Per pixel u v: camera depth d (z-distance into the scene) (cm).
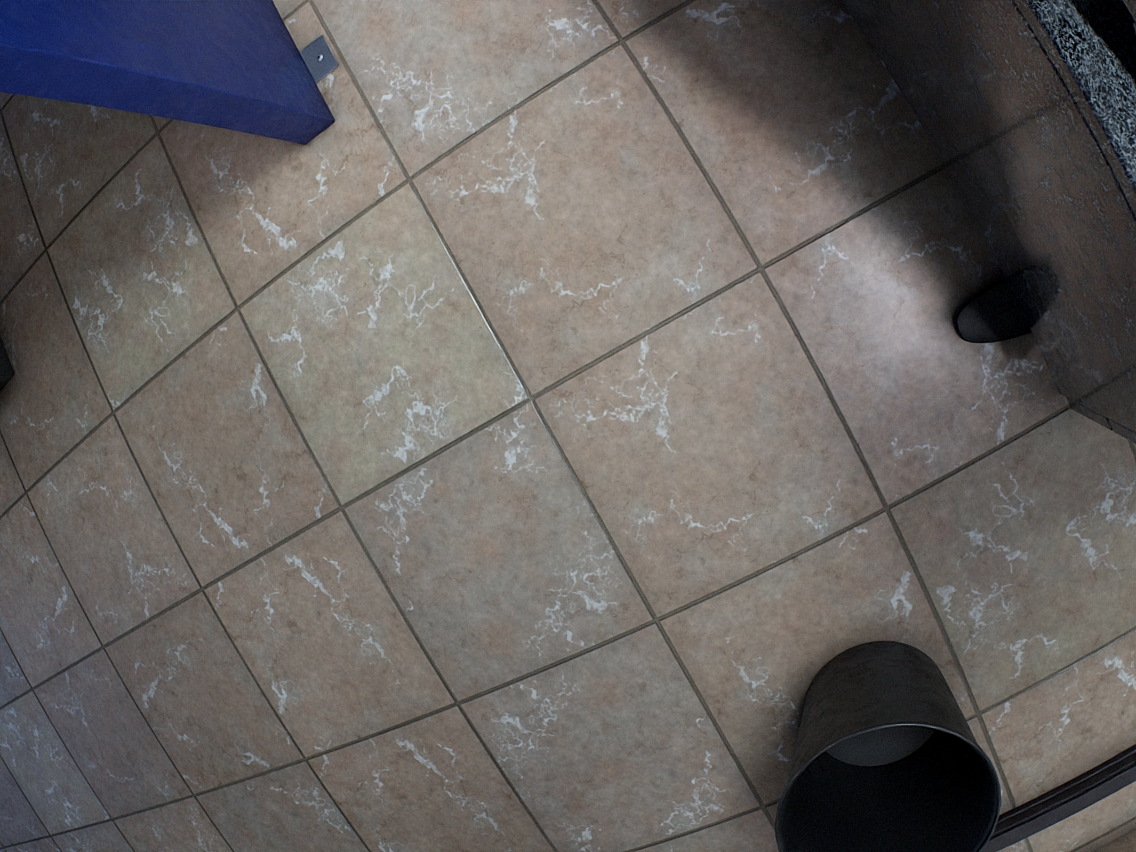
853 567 103.6
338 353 117.9
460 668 120.6
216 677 134.4
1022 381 94.4
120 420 131.4
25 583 146.5
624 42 101.2
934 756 99.1
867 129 95.0
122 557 136.3
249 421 123.8
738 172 100.1
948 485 98.9
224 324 122.6
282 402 121.7
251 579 128.5
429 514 117.9
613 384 108.3
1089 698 96.8
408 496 118.4
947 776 92.9
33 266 133.1
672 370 106.0
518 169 107.2
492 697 120.1
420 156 110.4
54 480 138.8
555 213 106.8
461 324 112.4
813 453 102.9
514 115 106.2
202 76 84.5
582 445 110.6
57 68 63.9
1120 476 92.2
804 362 101.6
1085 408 78.4
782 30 95.7
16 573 146.9
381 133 111.4
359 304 115.9
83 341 131.8
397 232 112.8
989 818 76.9
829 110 95.9
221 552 129.4
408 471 117.8
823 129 96.5
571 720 117.3
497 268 109.9
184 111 86.2
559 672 116.6
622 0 100.1
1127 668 94.7
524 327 110.2
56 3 64.2
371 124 111.5
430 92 108.6
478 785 123.5
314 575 124.9
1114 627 94.7
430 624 120.8
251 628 130.2
